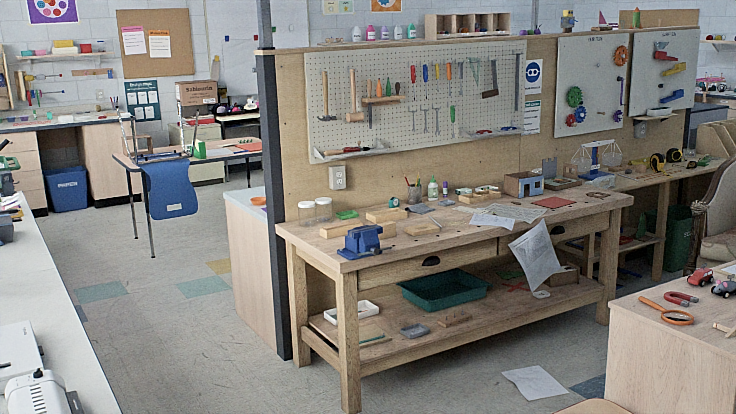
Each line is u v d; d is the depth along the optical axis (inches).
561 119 166.95
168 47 290.76
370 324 137.16
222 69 304.73
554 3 394.05
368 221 135.02
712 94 310.54
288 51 128.75
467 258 129.98
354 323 119.47
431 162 151.48
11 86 265.20
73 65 274.56
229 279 189.54
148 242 223.10
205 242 221.35
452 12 360.20
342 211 142.38
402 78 141.51
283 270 138.71
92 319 166.84
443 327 134.88
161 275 194.06
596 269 187.91
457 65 147.78
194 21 294.61
